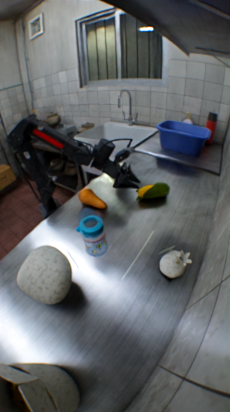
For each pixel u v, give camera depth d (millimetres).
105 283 416
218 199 592
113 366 259
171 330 314
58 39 1137
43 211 728
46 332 313
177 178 769
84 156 549
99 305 371
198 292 310
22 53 1434
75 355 276
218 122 1051
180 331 268
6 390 143
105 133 1587
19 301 366
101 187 731
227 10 85
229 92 848
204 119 1103
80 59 1276
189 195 672
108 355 279
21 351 265
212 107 1003
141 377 237
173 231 536
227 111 952
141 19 178
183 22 184
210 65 788
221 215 423
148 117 1369
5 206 1981
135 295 388
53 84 1614
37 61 1457
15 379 108
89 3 717
